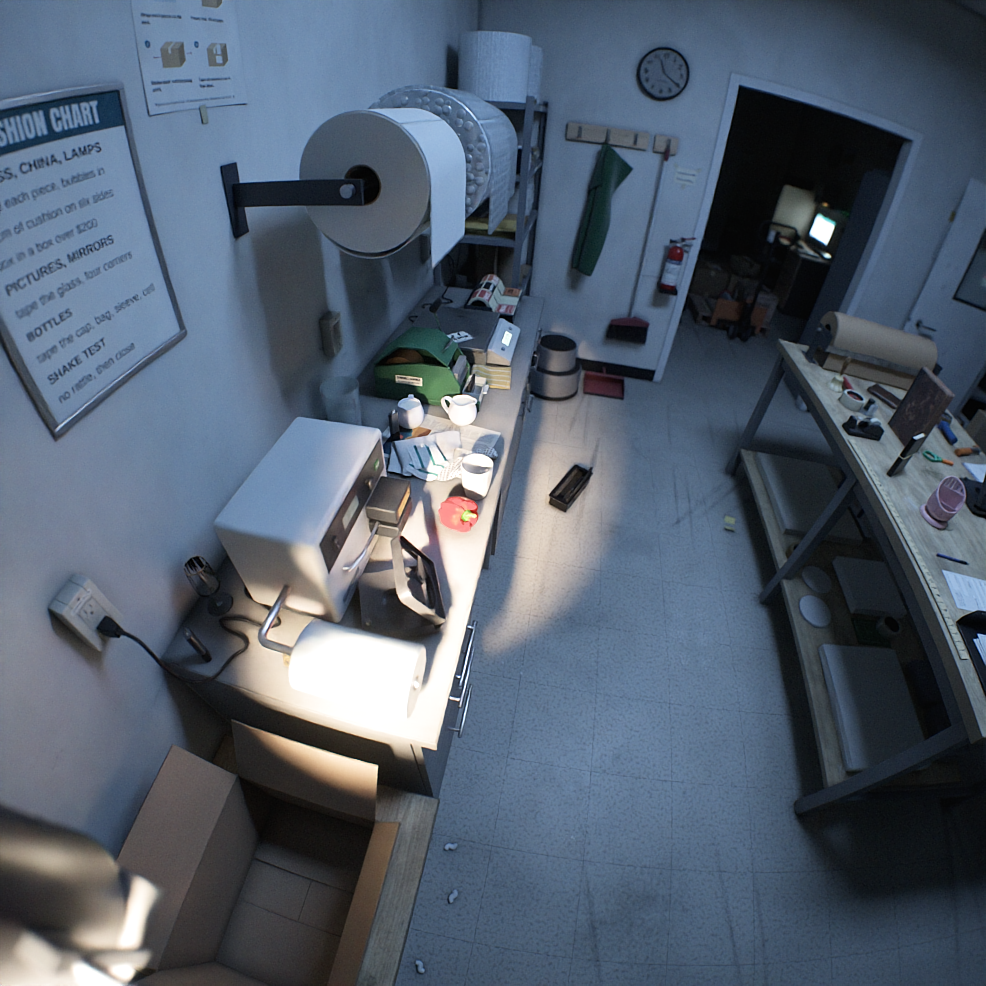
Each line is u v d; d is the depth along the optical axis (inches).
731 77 79.97
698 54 78.66
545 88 90.83
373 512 37.63
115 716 27.68
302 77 35.39
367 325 64.53
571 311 127.97
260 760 30.44
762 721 63.23
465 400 55.93
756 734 61.75
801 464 94.63
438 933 43.17
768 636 74.53
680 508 97.53
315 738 37.16
